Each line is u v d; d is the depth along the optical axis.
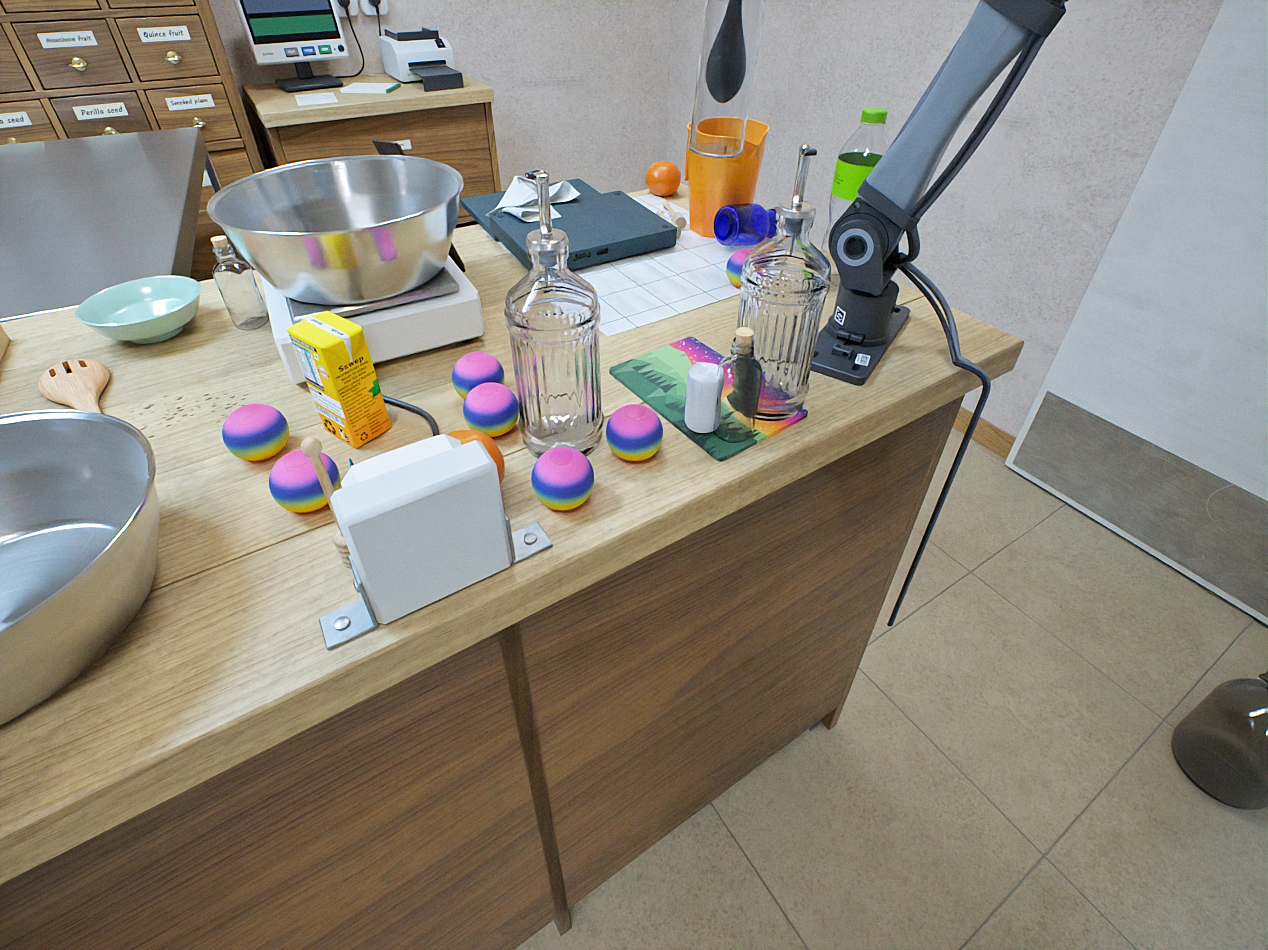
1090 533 1.679
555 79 2.441
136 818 0.406
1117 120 1.420
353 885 0.589
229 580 0.453
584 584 0.494
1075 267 1.589
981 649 1.405
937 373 0.670
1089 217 1.527
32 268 0.882
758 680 0.897
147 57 1.532
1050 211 1.597
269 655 0.406
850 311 0.680
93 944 0.443
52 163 1.284
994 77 0.518
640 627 0.636
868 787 1.177
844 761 1.214
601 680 0.648
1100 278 1.506
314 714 0.405
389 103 1.777
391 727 0.501
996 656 1.392
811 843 1.104
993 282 1.780
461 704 0.536
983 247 1.772
